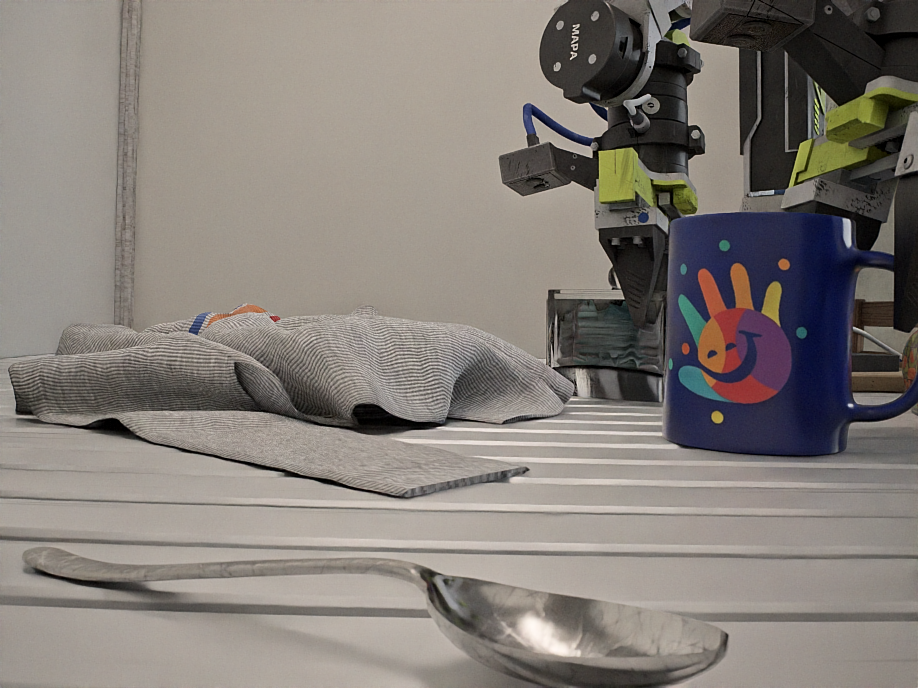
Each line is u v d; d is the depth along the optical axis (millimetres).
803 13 355
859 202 417
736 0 353
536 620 137
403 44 1159
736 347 354
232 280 1163
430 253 1169
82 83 1011
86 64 1020
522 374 482
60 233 967
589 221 1174
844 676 130
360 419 439
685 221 373
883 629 150
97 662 127
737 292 354
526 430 418
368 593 165
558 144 1169
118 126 1133
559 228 1173
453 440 375
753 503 257
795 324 348
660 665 110
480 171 1168
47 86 919
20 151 864
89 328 484
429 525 220
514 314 1175
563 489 272
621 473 304
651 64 566
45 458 298
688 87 1172
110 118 1104
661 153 584
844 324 358
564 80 559
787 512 250
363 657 134
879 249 3384
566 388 499
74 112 992
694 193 598
